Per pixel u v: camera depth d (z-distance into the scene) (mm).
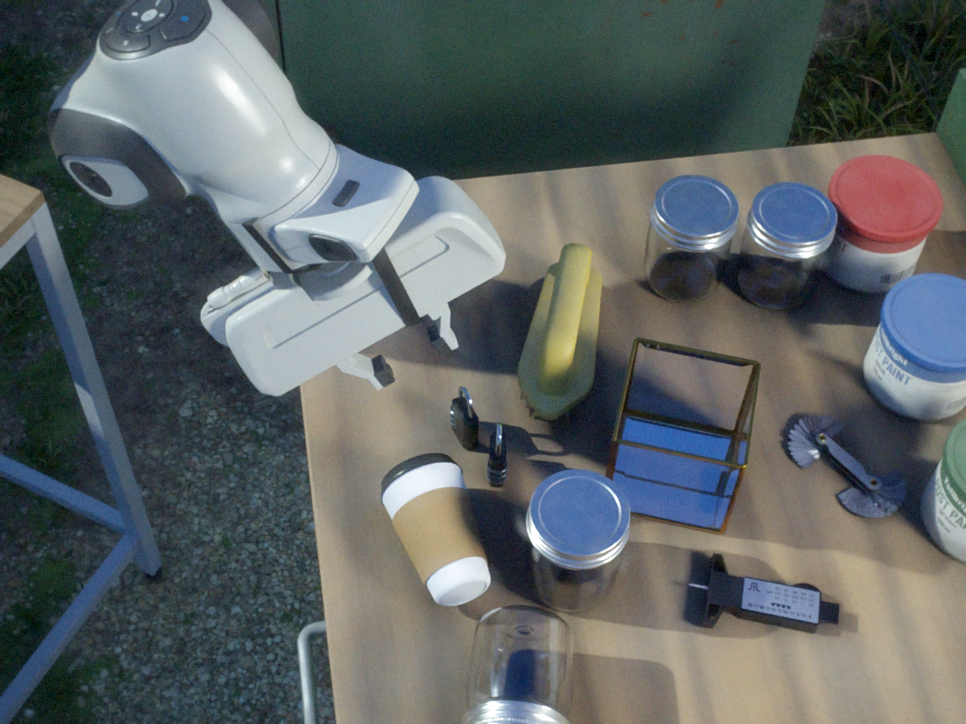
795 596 1034
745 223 1281
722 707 995
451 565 1001
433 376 1164
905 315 1116
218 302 935
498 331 1195
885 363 1130
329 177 868
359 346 968
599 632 1027
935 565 1070
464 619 1030
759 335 1202
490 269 948
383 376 1001
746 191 1306
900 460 1128
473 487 1099
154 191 862
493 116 1683
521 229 1267
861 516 1095
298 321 947
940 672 1017
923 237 1192
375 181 861
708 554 1070
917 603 1050
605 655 1016
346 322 952
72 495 1951
